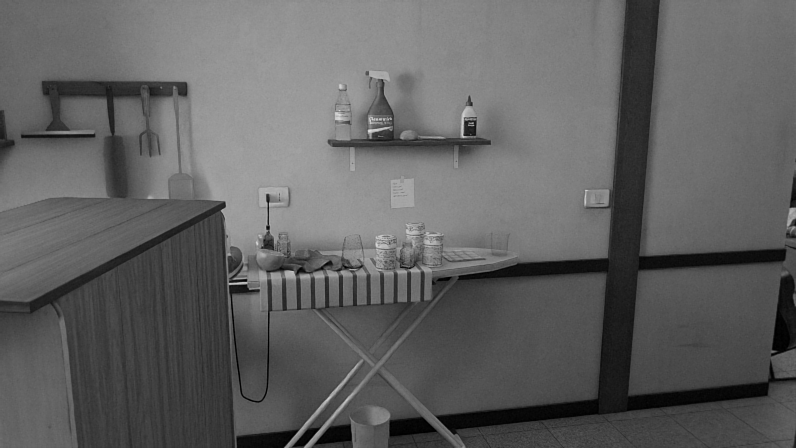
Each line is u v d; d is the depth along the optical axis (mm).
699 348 3247
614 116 2909
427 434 2994
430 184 2793
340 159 2692
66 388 1112
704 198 3086
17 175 2451
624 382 3173
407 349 2920
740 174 3102
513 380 3063
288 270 2424
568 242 2983
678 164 3022
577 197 2948
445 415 3013
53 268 1194
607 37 2830
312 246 2739
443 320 2929
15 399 1123
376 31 2622
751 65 3001
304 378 2845
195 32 2483
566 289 3028
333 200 2719
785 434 3008
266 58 2554
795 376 3609
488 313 2969
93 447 1215
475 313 2955
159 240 1473
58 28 2384
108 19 2412
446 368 2979
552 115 2847
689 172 3042
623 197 2976
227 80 2540
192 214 1701
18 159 2441
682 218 3083
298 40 2566
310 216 2712
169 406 1545
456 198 2830
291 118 2619
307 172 2674
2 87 2384
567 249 2989
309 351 2826
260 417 2838
